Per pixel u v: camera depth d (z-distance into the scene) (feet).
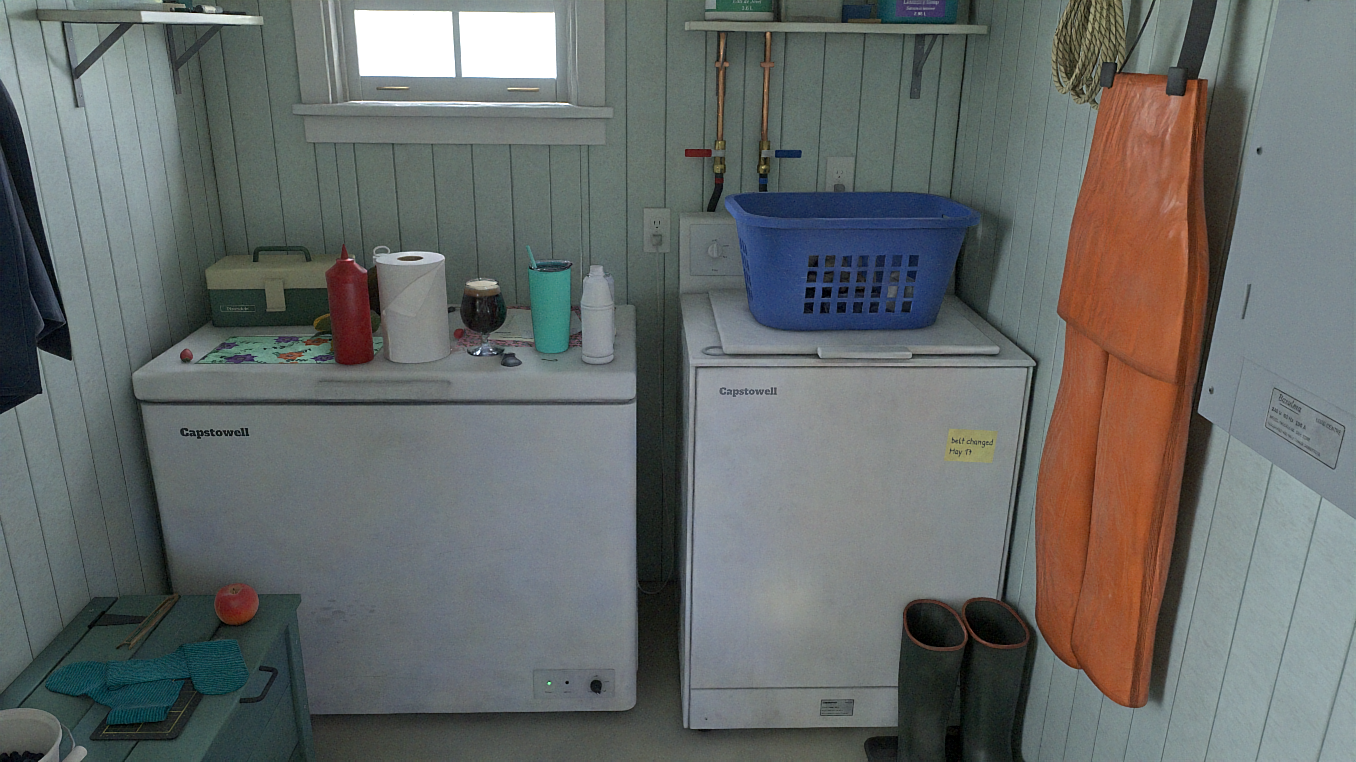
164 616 6.093
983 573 6.930
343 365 6.634
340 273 6.435
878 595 6.959
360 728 7.404
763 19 7.318
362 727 7.415
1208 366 3.917
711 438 6.526
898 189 8.306
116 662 5.552
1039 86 6.499
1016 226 6.893
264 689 5.457
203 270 7.868
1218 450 4.496
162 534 7.187
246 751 5.634
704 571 6.849
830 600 6.959
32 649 5.648
